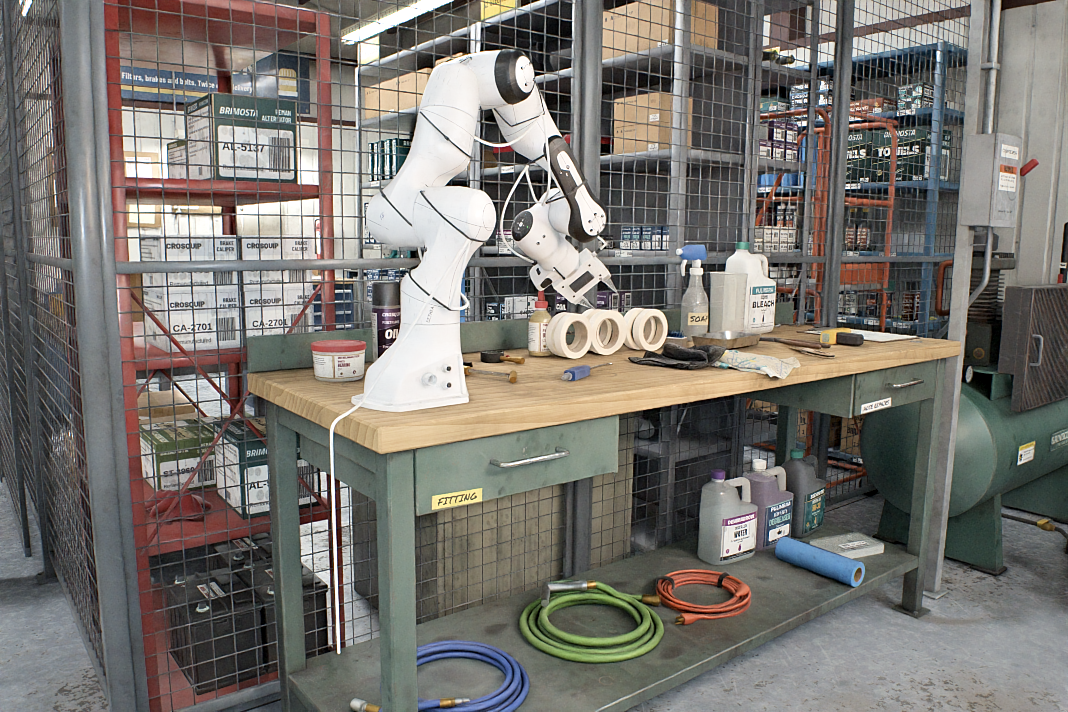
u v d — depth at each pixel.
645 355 2.009
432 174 1.471
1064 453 3.175
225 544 2.332
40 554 2.972
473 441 1.404
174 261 1.682
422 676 1.829
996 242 2.918
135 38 1.960
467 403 1.454
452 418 1.342
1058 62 3.617
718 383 1.753
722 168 2.942
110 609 1.667
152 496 1.958
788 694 2.117
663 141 2.742
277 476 1.752
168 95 7.209
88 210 1.550
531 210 1.820
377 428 1.267
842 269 3.225
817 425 3.246
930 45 3.639
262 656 1.997
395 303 1.783
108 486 1.636
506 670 1.809
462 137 1.453
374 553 2.574
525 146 1.699
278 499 1.760
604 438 1.598
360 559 2.666
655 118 2.736
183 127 7.332
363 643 1.975
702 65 2.790
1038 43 3.676
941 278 3.083
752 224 2.889
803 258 3.049
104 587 1.654
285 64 7.821
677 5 2.566
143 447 2.185
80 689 2.081
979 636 2.424
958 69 3.630
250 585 2.062
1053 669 2.222
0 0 2.793
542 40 3.639
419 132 1.453
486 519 2.333
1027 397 2.777
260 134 1.863
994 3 2.408
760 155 2.818
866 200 3.459
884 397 2.258
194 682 1.922
